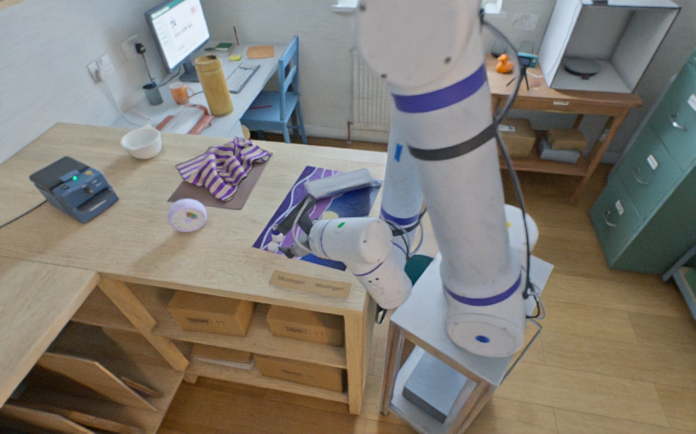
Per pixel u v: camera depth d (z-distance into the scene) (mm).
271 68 2319
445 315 1021
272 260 1059
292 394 1668
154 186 1293
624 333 1850
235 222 1166
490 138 517
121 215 1195
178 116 1798
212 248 1093
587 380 1693
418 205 849
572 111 2046
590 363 1747
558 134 2360
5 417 1227
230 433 1561
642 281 2062
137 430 1391
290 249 935
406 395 1490
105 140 1497
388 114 2772
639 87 2392
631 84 2002
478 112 488
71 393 1530
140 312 1275
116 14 1840
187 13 2096
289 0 2391
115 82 1885
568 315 1923
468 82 459
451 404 1394
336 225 814
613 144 2703
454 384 1445
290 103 2594
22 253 1089
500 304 703
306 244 921
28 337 904
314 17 2438
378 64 444
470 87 464
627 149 2449
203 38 2277
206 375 1593
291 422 1588
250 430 1568
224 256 1071
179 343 1695
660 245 1934
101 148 1458
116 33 1854
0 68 1361
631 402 1625
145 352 1668
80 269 1046
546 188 2614
